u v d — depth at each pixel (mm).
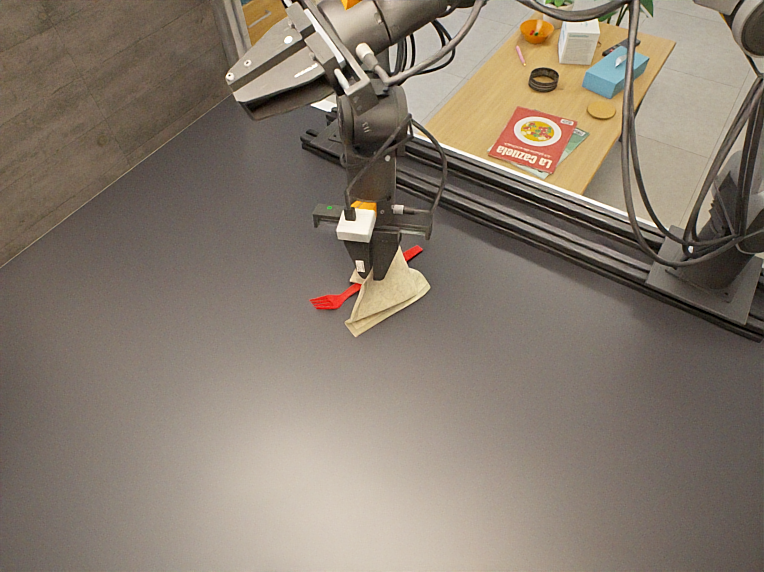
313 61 408
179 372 715
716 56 2697
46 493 625
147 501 614
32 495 625
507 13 3061
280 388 694
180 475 631
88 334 760
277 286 795
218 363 721
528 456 625
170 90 977
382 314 753
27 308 793
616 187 2163
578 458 620
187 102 1022
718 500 585
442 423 654
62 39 778
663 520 575
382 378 695
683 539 563
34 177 831
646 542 563
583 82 1812
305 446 645
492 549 567
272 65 429
